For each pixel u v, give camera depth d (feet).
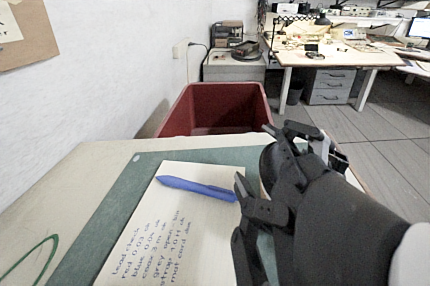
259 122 1.488
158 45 1.591
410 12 4.420
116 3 1.009
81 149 0.774
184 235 0.492
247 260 0.308
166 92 1.846
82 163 0.709
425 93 4.749
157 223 0.515
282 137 0.530
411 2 4.553
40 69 0.632
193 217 0.533
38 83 0.628
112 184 0.635
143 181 0.646
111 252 0.452
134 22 1.197
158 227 0.506
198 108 1.719
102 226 0.514
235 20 4.619
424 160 2.625
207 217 0.535
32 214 0.539
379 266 0.188
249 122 1.837
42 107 0.646
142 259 0.443
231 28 5.090
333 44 4.350
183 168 0.687
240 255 0.321
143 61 1.344
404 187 2.213
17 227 0.507
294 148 0.498
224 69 3.441
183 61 2.399
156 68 1.576
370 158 2.619
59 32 0.693
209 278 0.417
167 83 1.860
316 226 0.247
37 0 0.574
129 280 0.409
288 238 0.300
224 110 1.761
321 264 0.213
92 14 0.846
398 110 3.894
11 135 0.559
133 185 0.630
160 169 0.678
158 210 0.547
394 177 2.339
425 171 2.446
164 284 0.406
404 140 3.009
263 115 1.361
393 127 3.328
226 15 4.940
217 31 4.838
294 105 3.903
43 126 0.653
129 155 0.755
